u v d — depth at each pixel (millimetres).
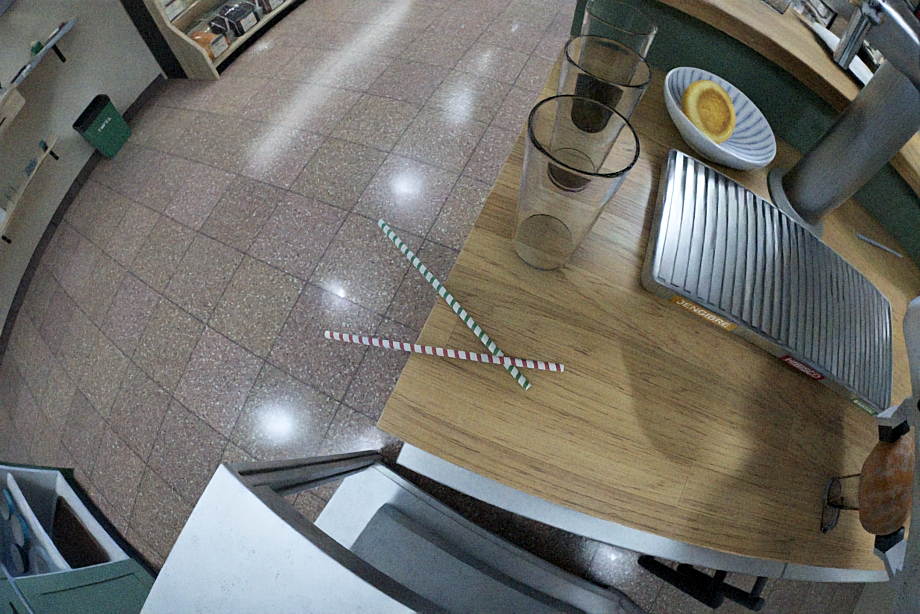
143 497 1062
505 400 300
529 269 334
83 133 1351
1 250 1110
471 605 768
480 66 1669
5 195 1029
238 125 1607
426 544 825
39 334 1287
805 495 250
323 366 1223
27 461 1058
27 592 331
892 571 59
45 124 1127
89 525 898
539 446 288
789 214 343
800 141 378
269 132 1571
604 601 831
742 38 296
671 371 302
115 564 778
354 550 820
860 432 262
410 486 974
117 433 1140
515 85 1617
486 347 314
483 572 804
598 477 277
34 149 1125
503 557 895
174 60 1651
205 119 1650
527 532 1044
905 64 92
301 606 305
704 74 366
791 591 842
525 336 316
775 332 283
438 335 318
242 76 1753
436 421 296
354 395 1192
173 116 1695
